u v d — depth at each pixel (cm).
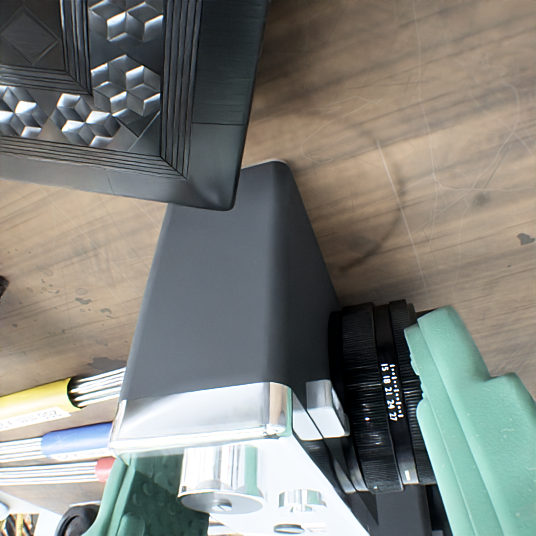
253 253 9.4
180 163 6.7
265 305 8.4
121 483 10.0
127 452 7.5
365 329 11.7
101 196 12.6
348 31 9.2
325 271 13.9
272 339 7.9
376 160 11.6
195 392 7.7
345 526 11.0
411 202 12.5
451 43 9.3
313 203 12.7
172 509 10.4
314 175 12.0
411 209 12.7
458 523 5.5
